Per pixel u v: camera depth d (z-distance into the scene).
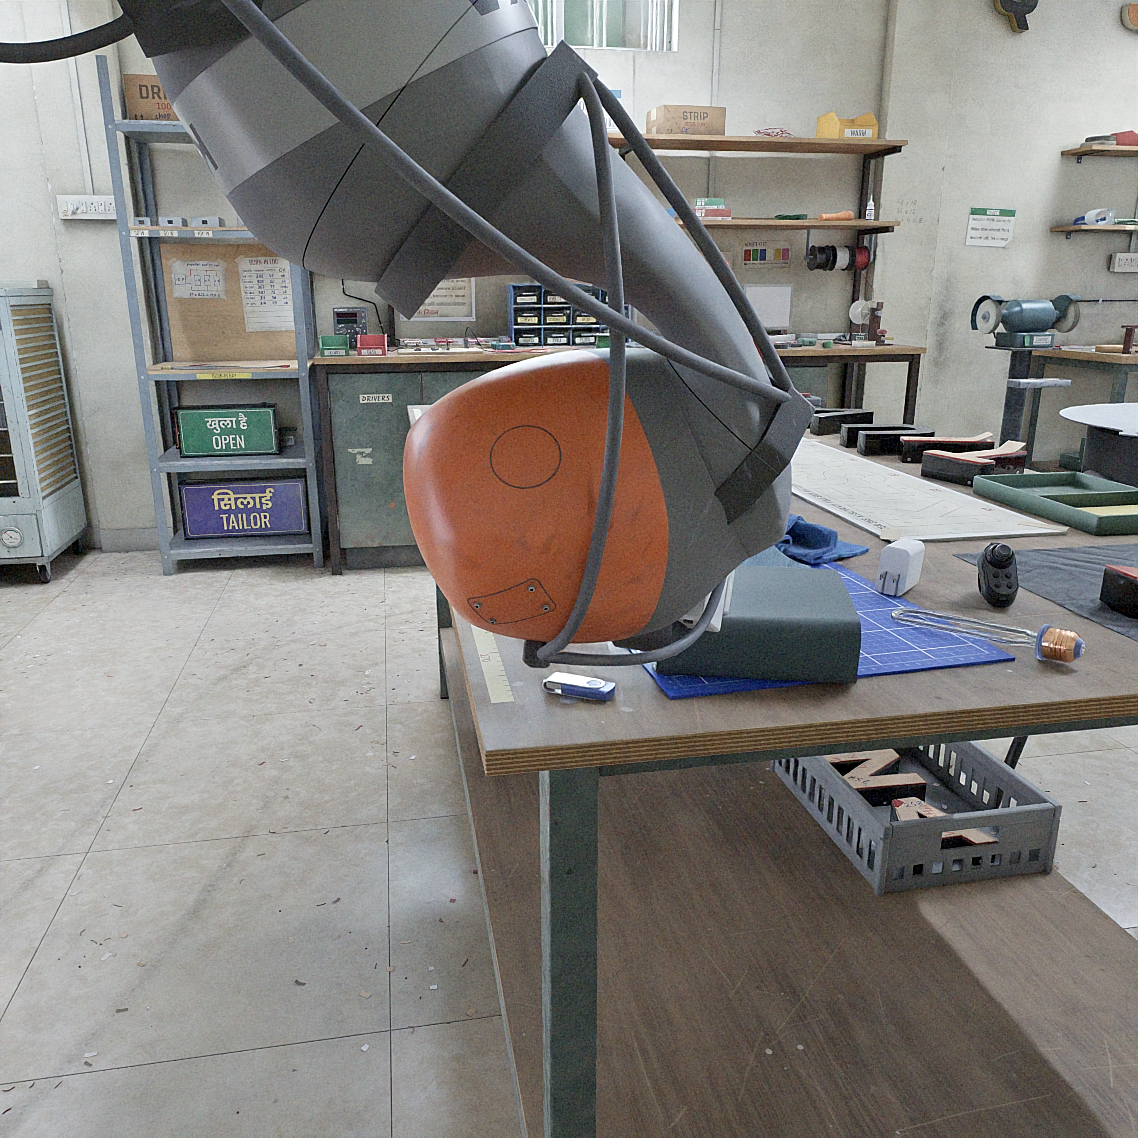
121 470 4.006
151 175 3.786
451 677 2.227
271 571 3.801
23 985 1.547
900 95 4.157
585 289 4.093
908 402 3.990
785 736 0.665
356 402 3.593
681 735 0.650
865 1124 1.036
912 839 1.407
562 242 0.347
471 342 3.932
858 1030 1.167
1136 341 4.797
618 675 0.748
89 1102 1.324
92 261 3.763
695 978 1.256
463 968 1.582
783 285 4.267
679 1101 1.066
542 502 0.359
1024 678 0.739
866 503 1.311
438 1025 1.460
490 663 0.772
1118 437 1.814
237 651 2.966
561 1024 0.763
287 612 3.320
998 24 4.225
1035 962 1.283
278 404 4.123
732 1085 1.087
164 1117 1.300
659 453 0.373
